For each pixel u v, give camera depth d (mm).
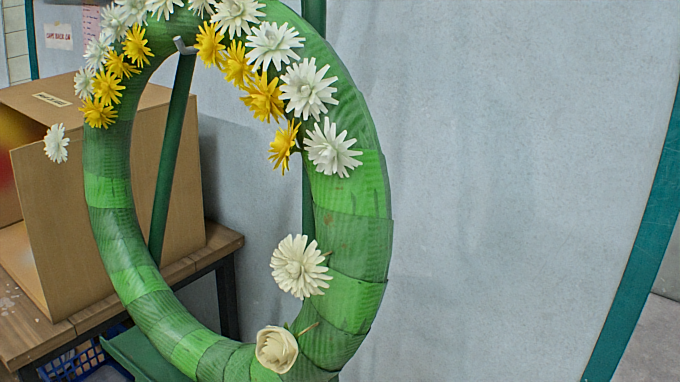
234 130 1128
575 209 729
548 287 795
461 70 771
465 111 790
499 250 830
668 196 627
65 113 880
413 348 1017
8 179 1134
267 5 424
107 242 634
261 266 1227
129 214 654
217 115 1147
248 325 1350
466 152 812
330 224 403
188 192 1072
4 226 1155
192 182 1073
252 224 1195
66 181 821
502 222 811
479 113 776
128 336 709
